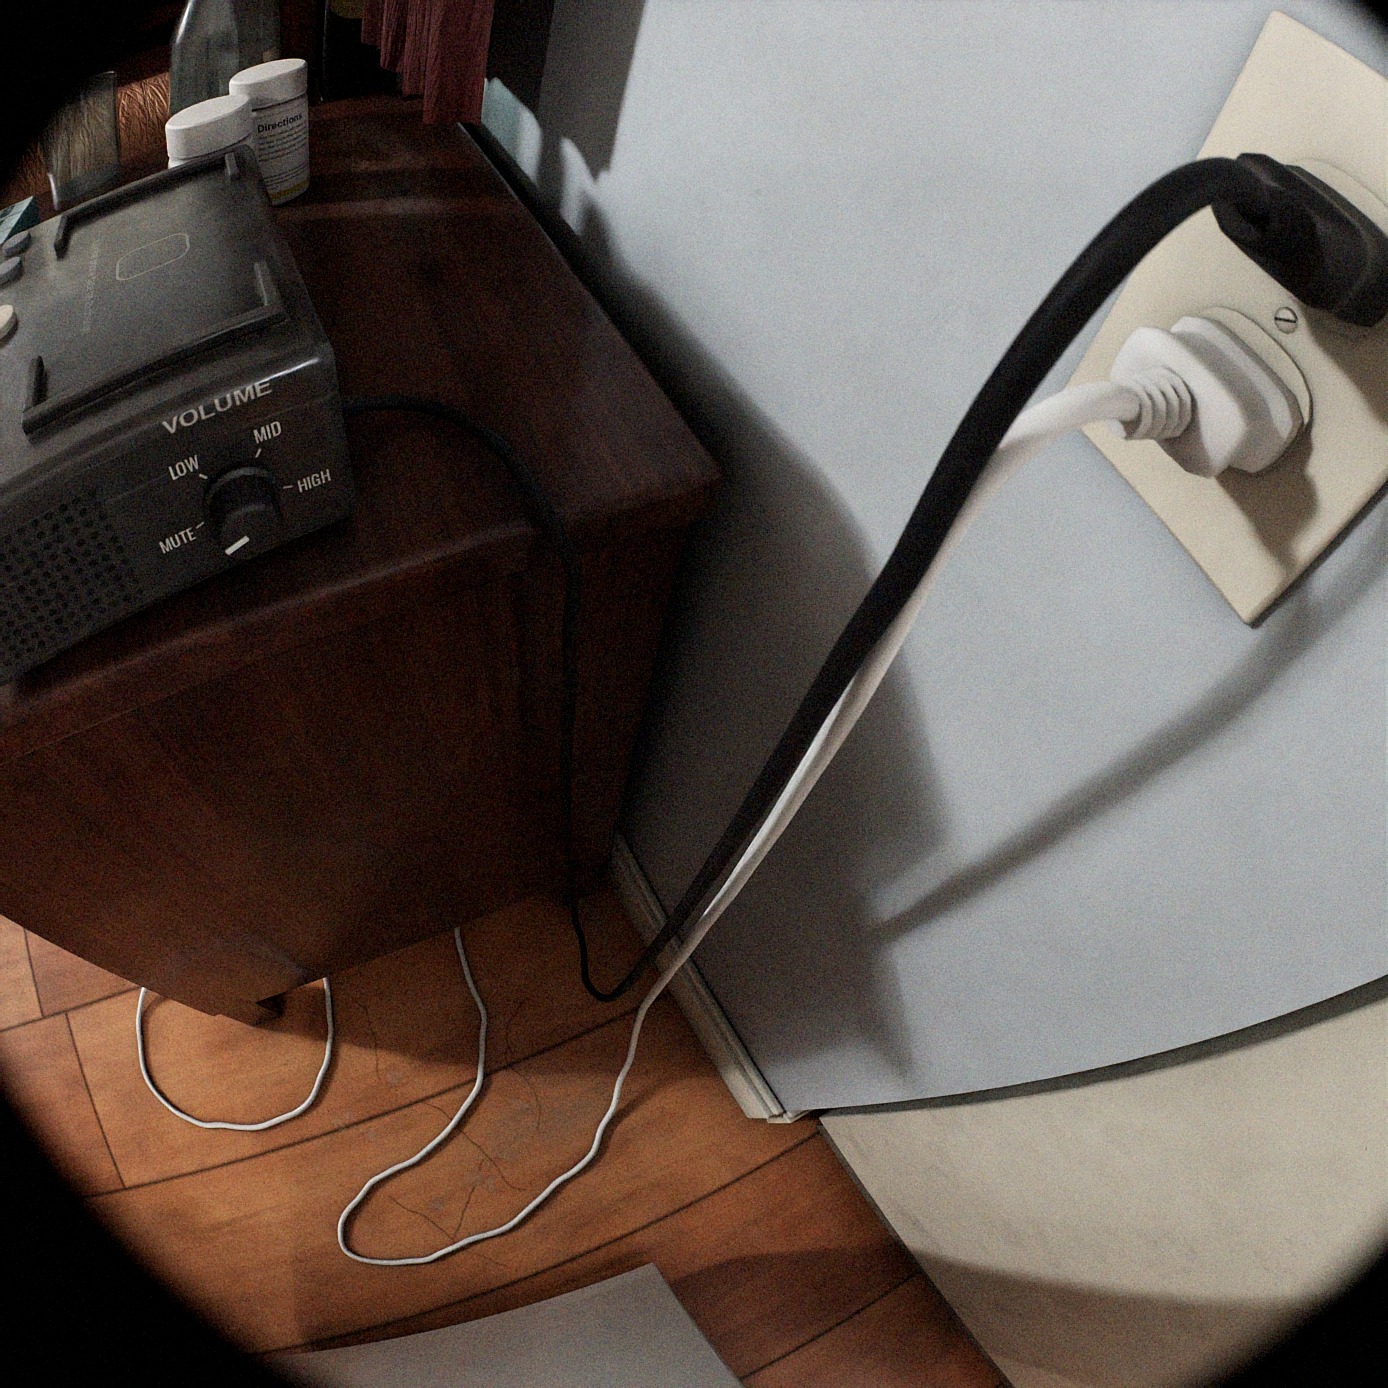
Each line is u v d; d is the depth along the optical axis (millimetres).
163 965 365
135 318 167
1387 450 106
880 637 124
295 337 175
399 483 246
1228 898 172
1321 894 146
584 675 372
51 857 230
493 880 543
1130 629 182
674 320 325
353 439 252
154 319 168
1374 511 116
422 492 246
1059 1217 323
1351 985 139
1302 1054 181
